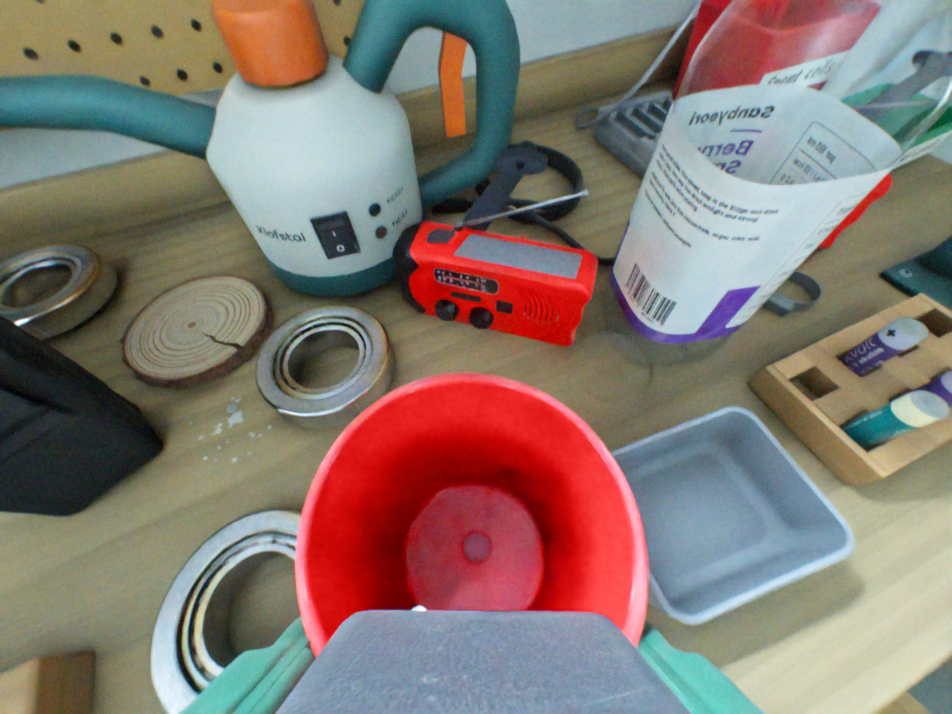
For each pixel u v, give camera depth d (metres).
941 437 0.204
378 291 0.302
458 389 0.149
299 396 0.228
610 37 0.422
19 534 0.215
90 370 0.272
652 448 0.204
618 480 0.124
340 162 0.219
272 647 0.098
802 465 0.220
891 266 0.297
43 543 0.212
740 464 0.213
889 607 0.184
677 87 0.428
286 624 0.188
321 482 0.127
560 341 0.263
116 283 0.317
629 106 0.388
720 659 0.175
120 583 0.200
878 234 0.316
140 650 0.185
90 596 0.198
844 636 0.179
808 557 0.172
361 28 0.215
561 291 0.224
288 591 0.195
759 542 0.196
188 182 0.346
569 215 0.343
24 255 0.301
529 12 0.370
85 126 0.212
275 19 0.191
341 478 0.136
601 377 0.254
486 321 0.259
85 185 0.318
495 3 0.220
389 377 0.246
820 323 0.271
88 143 0.312
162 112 0.217
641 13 0.417
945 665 0.850
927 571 0.191
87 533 0.214
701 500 0.208
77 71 0.266
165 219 0.361
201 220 0.358
